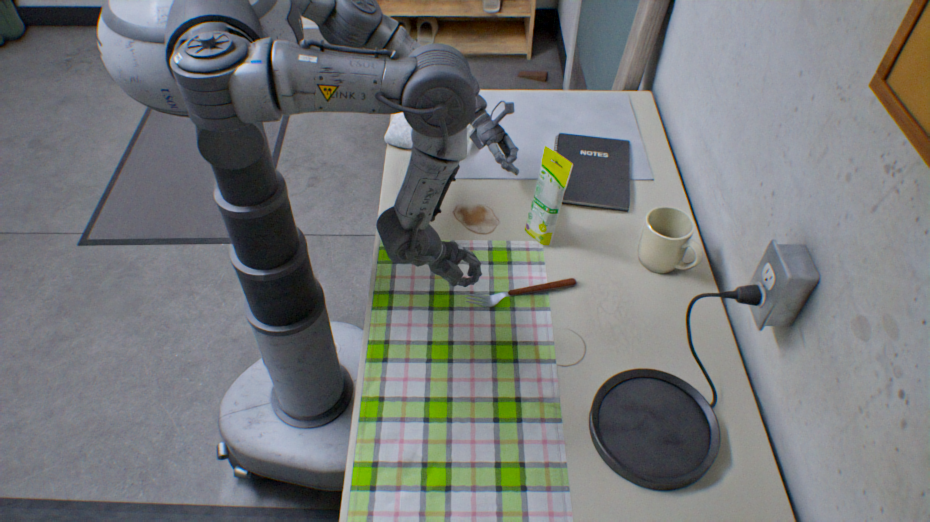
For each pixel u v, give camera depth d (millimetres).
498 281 1138
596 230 1225
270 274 1127
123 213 2300
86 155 2524
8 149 2546
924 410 642
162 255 2173
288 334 1239
